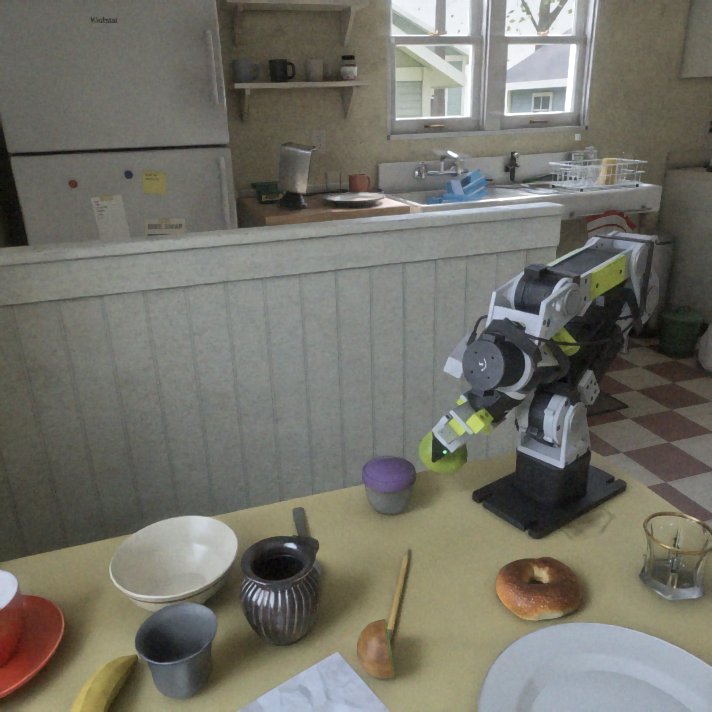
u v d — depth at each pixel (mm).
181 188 2267
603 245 954
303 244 1257
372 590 800
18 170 2090
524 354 785
